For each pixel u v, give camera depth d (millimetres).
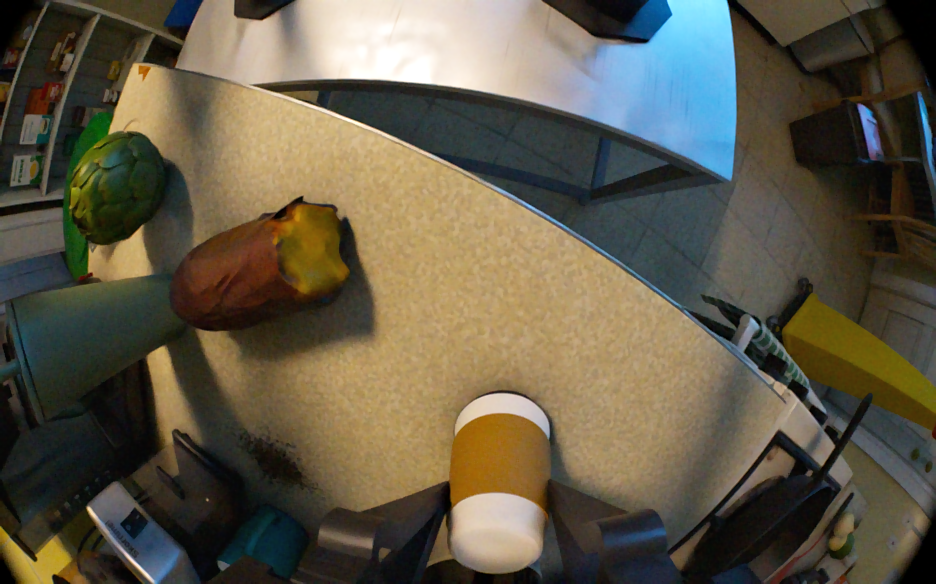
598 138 956
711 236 980
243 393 234
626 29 274
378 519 80
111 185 121
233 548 196
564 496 108
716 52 263
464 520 112
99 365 120
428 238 189
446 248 189
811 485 149
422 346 205
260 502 273
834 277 896
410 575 90
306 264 154
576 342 195
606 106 315
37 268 1048
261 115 178
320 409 226
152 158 156
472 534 108
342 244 194
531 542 104
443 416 216
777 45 656
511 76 319
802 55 570
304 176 186
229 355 226
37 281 1004
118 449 212
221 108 178
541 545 106
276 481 257
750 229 945
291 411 231
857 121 338
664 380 195
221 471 251
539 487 128
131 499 149
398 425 222
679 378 193
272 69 334
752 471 217
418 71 326
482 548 109
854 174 712
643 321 187
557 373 201
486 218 183
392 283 197
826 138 560
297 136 180
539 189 1022
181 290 149
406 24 310
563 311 191
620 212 1008
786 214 894
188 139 185
